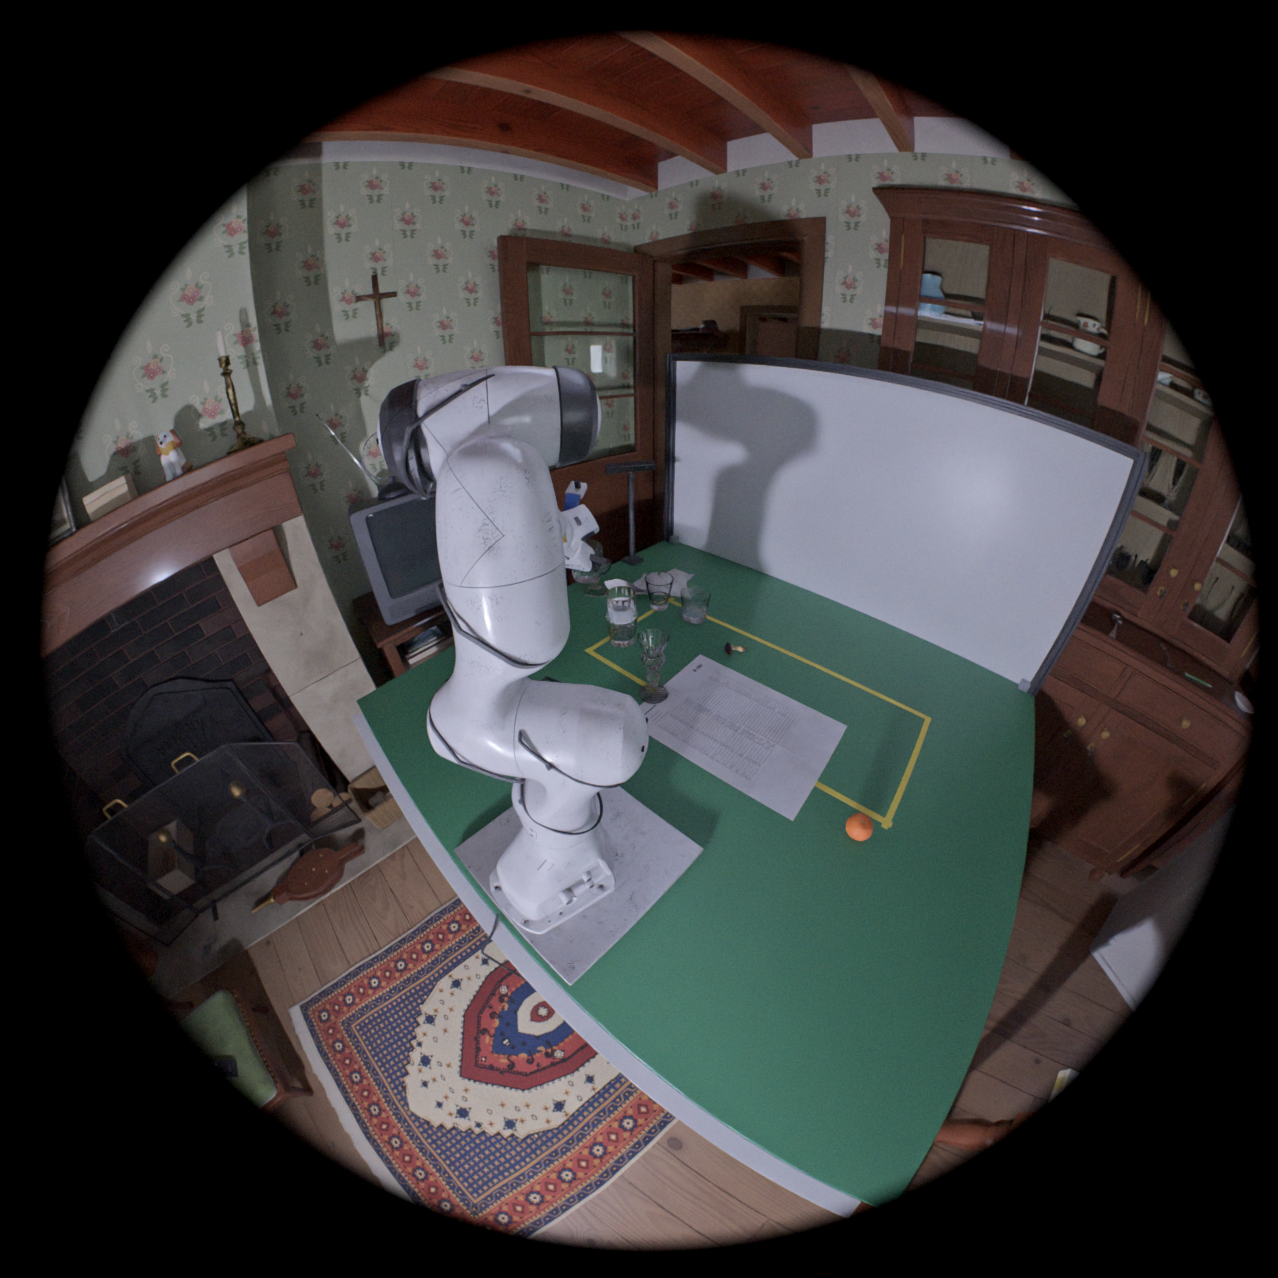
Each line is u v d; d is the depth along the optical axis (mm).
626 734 399
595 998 463
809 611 1272
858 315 1236
